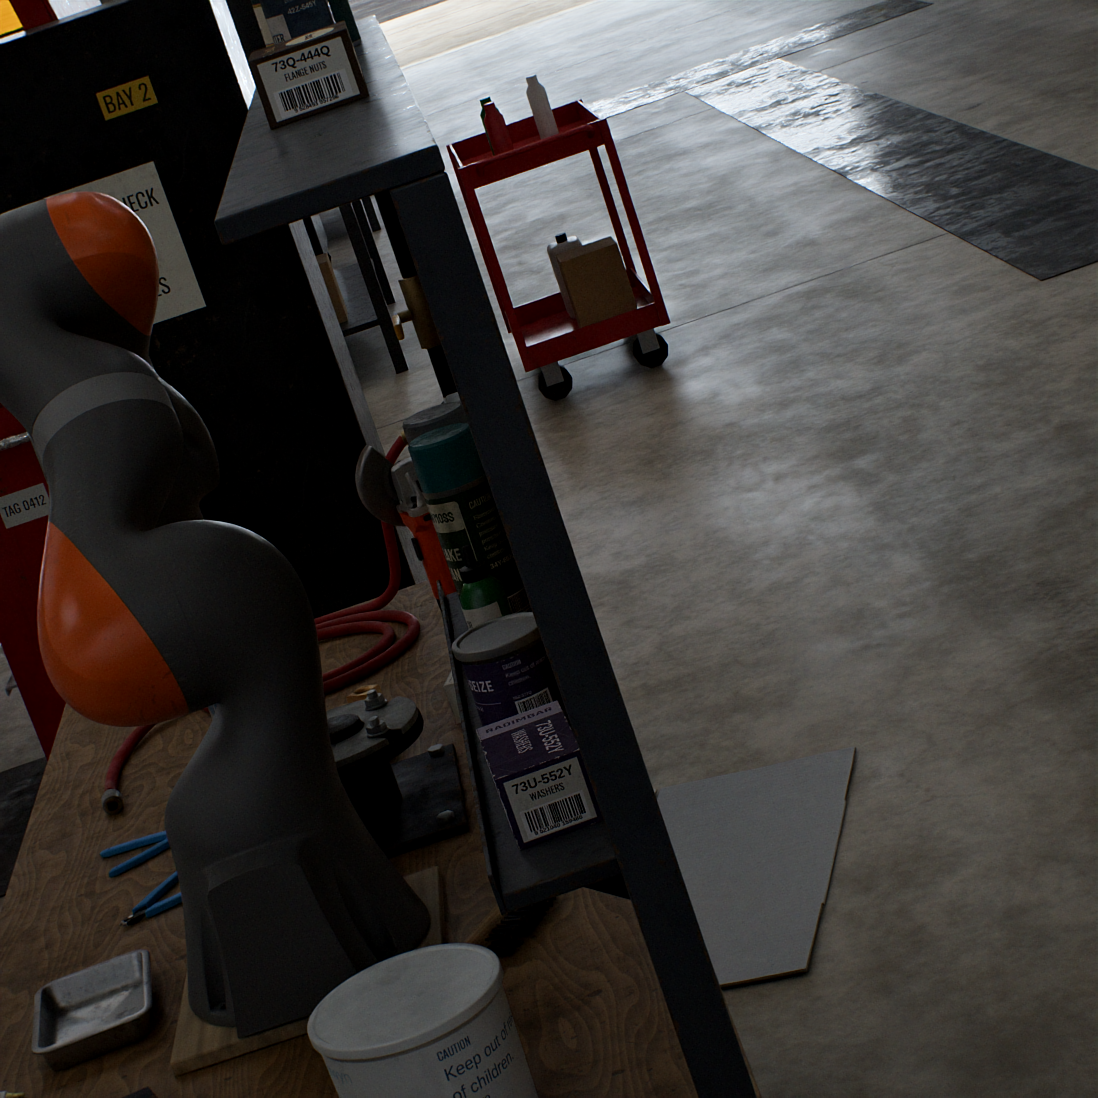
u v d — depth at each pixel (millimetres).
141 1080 2381
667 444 7647
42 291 2522
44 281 2521
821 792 4762
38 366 2464
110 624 2309
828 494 6604
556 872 1896
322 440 4867
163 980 2592
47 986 2597
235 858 2357
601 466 7655
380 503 3228
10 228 2535
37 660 5690
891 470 6625
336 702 3286
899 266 8954
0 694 7419
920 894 4245
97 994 2603
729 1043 1852
